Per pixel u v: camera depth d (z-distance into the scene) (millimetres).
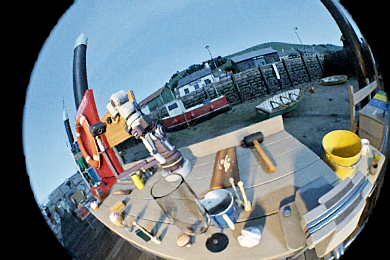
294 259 245
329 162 306
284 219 162
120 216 309
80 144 870
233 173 414
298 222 133
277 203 225
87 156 913
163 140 308
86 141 925
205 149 693
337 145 364
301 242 85
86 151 946
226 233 205
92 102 766
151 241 212
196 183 467
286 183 268
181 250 179
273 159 403
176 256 160
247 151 554
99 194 524
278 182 289
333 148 388
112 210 348
